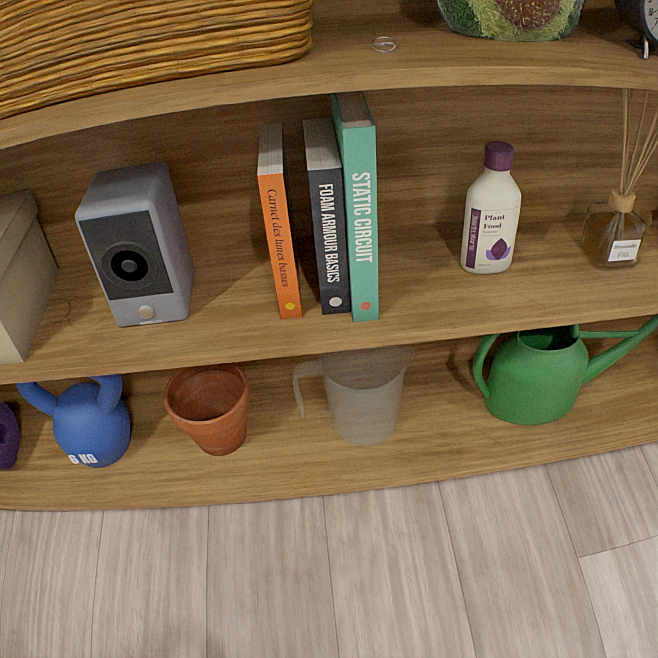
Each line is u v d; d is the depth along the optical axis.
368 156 0.480
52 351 0.604
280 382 0.931
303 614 0.718
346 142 0.468
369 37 0.474
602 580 0.717
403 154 0.673
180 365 0.597
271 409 0.891
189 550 0.793
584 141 0.678
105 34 0.374
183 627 0.702
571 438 0.818
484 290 0.644
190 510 0.844
